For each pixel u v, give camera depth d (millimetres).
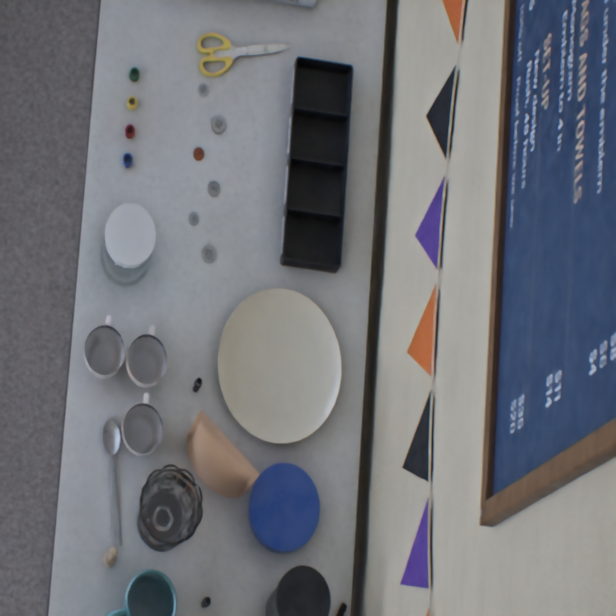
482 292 2315
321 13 3038
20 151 3884
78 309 2921
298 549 2896
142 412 2882
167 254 2949
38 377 3813
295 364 2937
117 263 2837
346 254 2979
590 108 1896
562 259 1948
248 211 2973
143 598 2854
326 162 2964
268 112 3002
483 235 2336
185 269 2948
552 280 1979
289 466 2871
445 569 2380
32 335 3825
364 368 2952
